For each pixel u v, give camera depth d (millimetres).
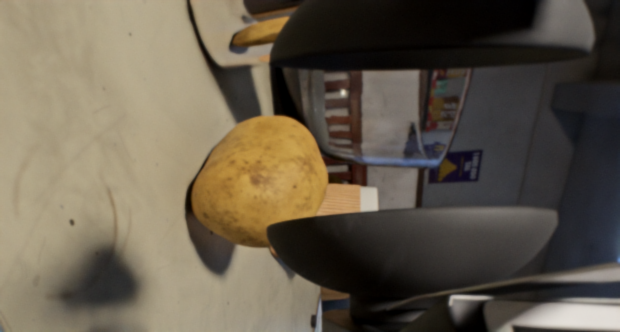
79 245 138
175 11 209
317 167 211
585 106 3383
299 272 59
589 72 3782
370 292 53
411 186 2354
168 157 202
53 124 126
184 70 220
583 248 3953
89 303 143
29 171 117
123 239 163
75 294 136
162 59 195
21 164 114
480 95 4116
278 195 190
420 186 2321
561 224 4380
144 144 179
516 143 4244
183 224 219
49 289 124
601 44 3655
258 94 381
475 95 4128
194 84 233
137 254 174
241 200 192
